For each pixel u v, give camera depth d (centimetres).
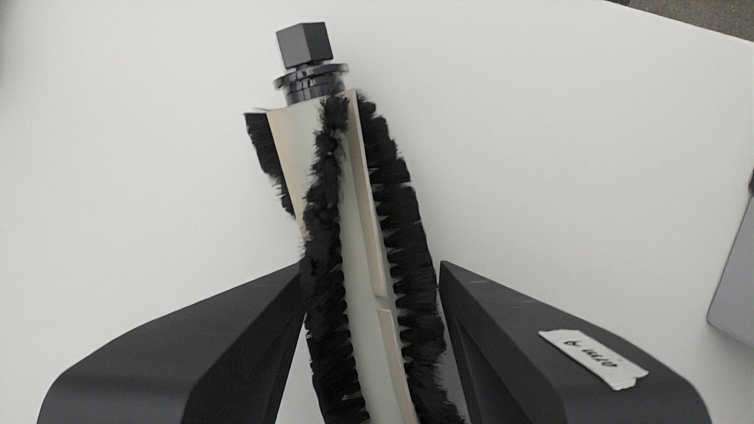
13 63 14.4
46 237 15.1
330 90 12.3
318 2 14.2
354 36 14.3
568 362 7.9
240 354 9.0
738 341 15.7
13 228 15.1
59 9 14.2
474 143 14.8
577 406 6.9
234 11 14.2
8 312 15.4
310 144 12.4
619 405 6.9
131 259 15.2
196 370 7.6
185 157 14.8
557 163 14.9
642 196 15.1
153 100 14.6
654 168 14.9
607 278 15.4
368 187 12.2
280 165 13.6
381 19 14.3
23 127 14.6
